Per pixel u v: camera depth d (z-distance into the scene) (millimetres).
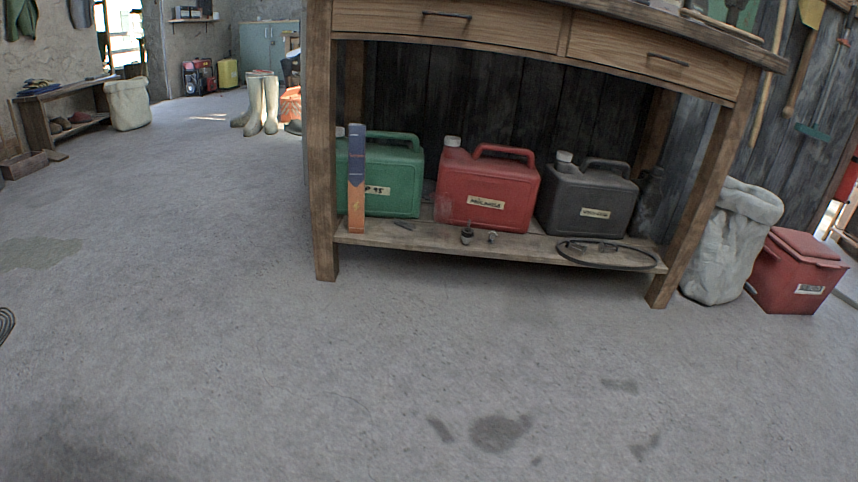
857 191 1613
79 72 2278
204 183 1624
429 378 813
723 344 955
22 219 1162
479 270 1214
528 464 637
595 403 771
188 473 529
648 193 1091
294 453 612
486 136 1294
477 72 1178
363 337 905
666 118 1130
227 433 619
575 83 1174
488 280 1169
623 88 1168
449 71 1180
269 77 2321
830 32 924
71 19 2040
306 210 1467
